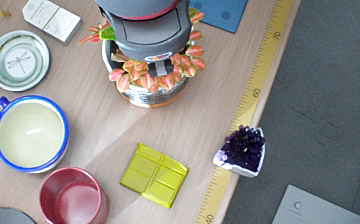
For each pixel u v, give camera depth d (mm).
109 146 838
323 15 1886
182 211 812
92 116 850
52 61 874
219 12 892
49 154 825
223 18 889
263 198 1717
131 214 810
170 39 454
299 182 1730
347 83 1819
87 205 810
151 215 810
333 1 1901
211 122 848
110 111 852
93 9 898
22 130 828
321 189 1724
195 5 895
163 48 456
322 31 1869
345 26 1875
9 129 807
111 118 849
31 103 791
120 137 841
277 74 1826
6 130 799
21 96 858
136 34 454
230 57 876
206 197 817
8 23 892
